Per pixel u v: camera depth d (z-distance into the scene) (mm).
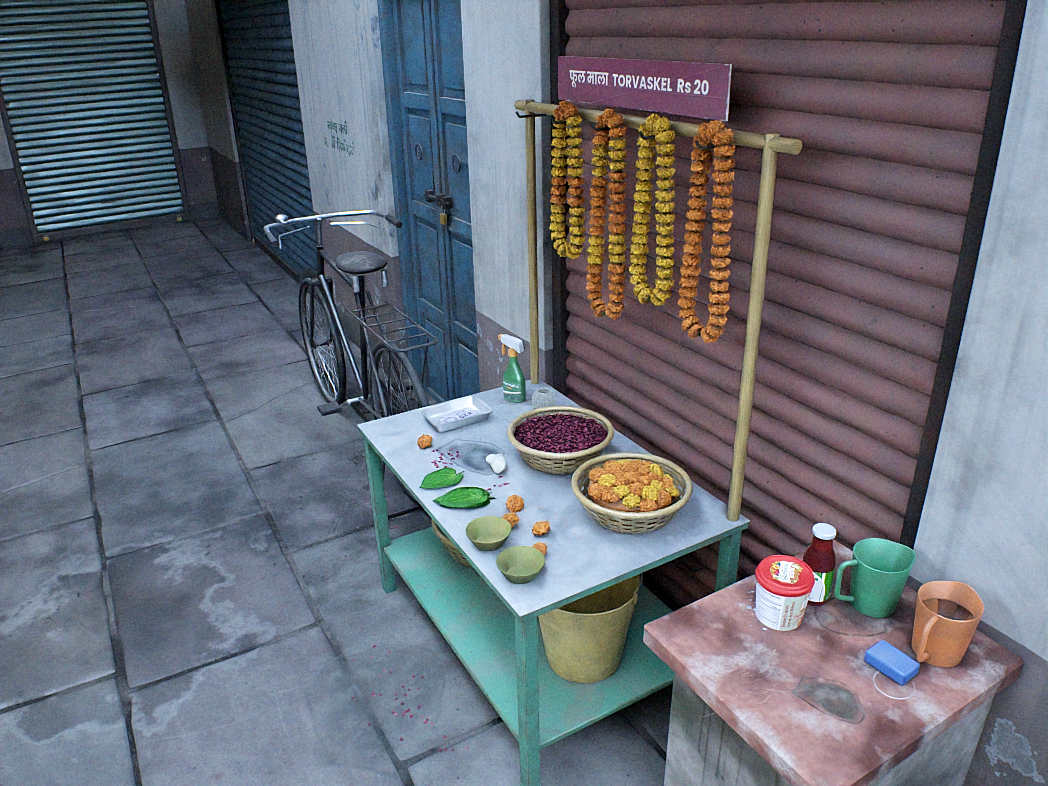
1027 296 1318
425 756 2182
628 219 2345
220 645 2590
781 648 1518
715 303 1813
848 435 1818
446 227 3570
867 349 1713
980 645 1502
